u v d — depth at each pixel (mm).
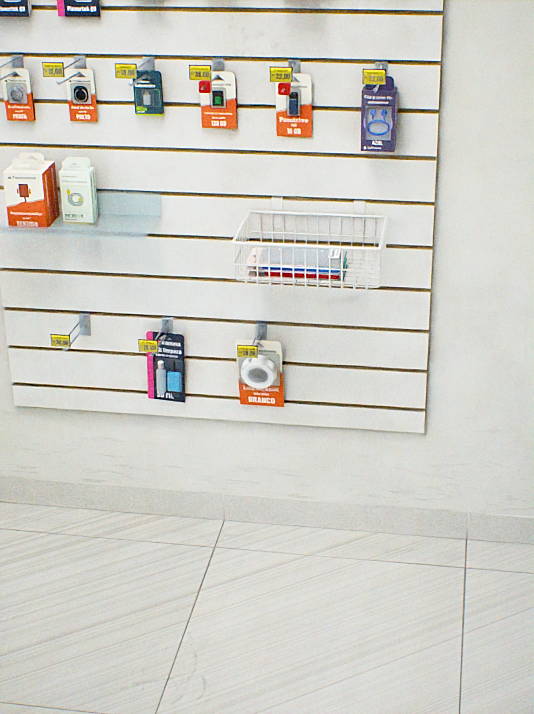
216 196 2694
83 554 2952
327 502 3001
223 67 2549
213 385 2890
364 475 2951
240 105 2595
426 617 2716
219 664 2584
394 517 2988
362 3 2448
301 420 2892
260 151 2633
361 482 2961
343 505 2997
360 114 2548
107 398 2953
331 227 2668
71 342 2779
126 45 2565
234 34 2518
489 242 2643
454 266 2681
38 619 2729
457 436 2863
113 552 2958
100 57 2599
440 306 2727
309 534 3015
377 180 2605
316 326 2793
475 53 2473
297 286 2743
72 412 3009
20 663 2595
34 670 2575
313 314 2767
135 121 2635
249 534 3018
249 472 3001
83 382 2945
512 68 2474
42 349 2938
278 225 2684
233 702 2479
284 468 2979
